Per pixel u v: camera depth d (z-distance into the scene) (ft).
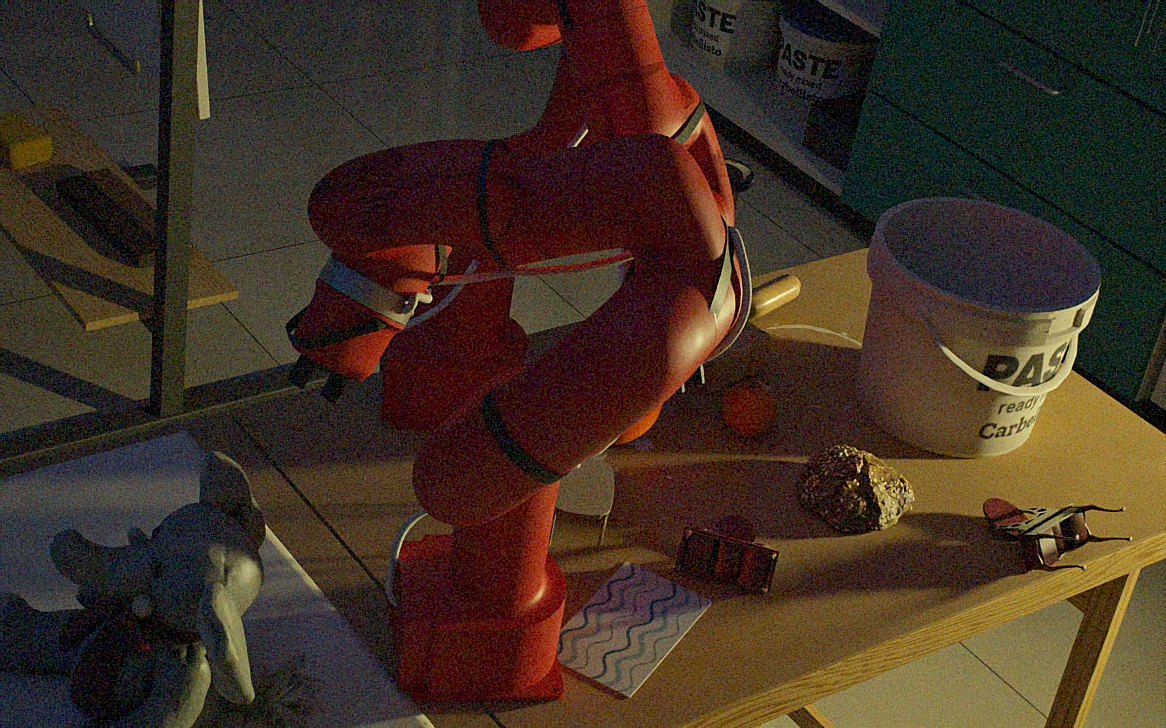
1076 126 11.707
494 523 5.240
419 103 14.447
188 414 10.687
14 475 5.998
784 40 14.449
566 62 6.271
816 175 13.729
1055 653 10.194
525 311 12.237
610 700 5.539
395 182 4.783
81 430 10.420
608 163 4.655
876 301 6.766
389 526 6.045
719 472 6.532
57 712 5.208
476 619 5.360
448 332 6.405
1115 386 11.894
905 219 6.954
